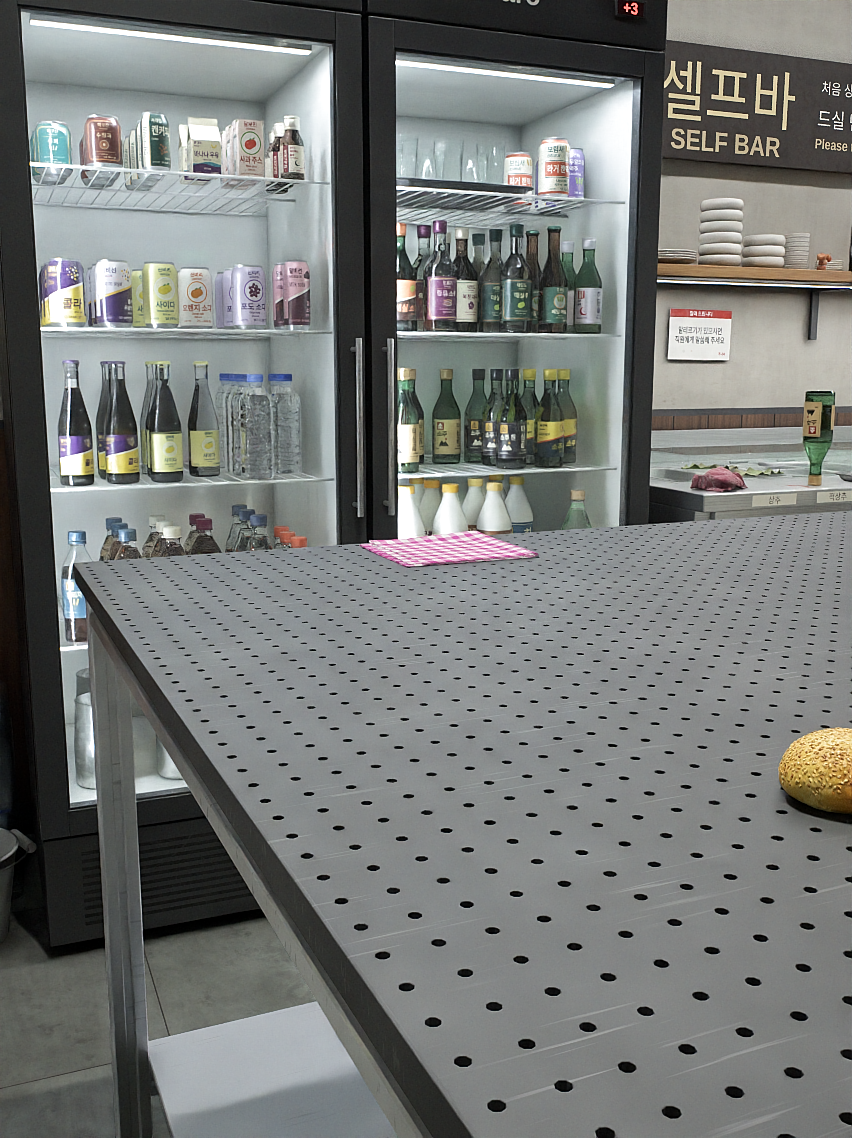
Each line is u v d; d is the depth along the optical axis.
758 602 1.122
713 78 3.022
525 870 0.524
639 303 2.348
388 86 2.067
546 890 0.504
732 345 3.227
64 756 2.050
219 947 2.165
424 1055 0.384
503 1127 0.347
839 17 3.176
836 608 1.097
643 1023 0.402
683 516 2.448
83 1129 1.648
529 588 1.191
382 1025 0.414
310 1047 1.462
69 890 2.101
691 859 0.536
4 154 1.843
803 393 3.353
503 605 1.106
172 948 2.161
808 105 3.152
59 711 2.032
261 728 0.730
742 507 2.417
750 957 0.447
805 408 2.522
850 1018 0.406
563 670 0.870
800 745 0.609
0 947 2.164
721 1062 0.380
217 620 1.040
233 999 1.987
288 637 0.975
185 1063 1.429
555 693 0.808
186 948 2.161
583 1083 0.369
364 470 2.177
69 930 2.114
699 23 3.010
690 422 3.217
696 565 1.329
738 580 1.236
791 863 0.532
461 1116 0.353
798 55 3.146
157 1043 1.471
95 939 2.195
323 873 0.521
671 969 0.438
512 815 0.589
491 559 1.357
